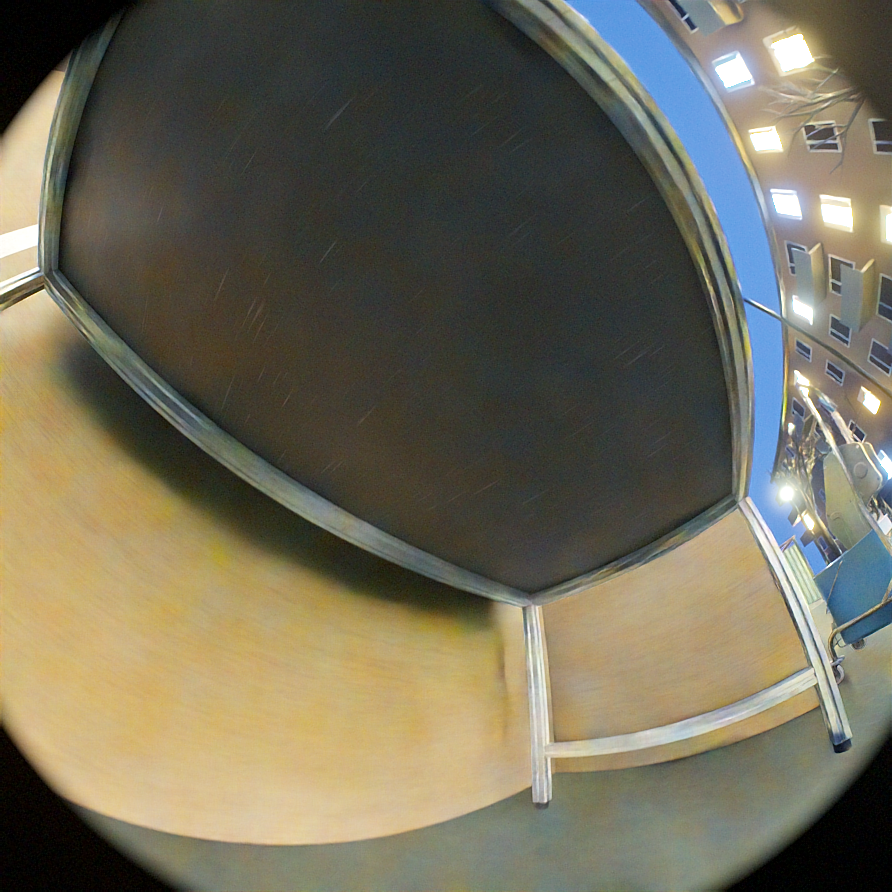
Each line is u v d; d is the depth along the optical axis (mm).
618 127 153
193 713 197
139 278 237
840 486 345
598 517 569
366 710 431
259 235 241
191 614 319
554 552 667
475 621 848
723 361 314
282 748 257
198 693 231
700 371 336
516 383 371
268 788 173
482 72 132
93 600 173
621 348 329
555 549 656
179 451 466
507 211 238
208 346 328
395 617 664
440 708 544
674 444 432
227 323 309
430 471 478
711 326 288
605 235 242
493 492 510
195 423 389
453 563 700
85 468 255
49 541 141
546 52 106
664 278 261
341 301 304
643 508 556
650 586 859
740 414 335
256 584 463
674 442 429
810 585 1315
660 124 120
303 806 177
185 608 316
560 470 473
